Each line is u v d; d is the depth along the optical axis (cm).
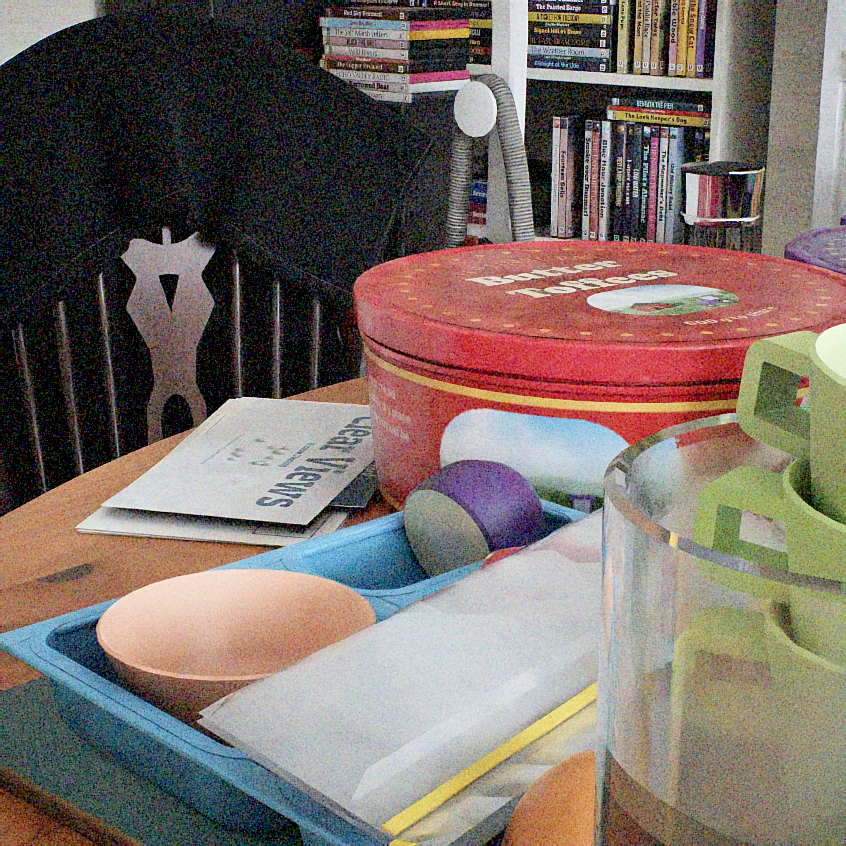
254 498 72.6
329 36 252.4
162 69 160.7
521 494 58.0
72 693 48.3
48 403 174.2
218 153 166.8
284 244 168.9
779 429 23.8
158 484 74.4
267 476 75.9
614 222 246.3
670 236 240.4
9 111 158.6
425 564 60.2
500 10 214.0
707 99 239.4
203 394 179.6
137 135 159.6
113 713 45.3
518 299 69.9
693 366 62.0
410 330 65.7
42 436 167.0
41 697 52.6
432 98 246.2
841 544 21.1
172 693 46.0
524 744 41.2
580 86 275.3
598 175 246.7
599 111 255.3
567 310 67.9
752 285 73.2
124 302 177.0
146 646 51.0
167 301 172.7
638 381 62.0
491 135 219.2
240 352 171.0
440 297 70.2
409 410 67.7
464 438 65.7
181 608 52.3
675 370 61.9
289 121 166.8
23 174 159.7
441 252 80.1
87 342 167.6
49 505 73.6
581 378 62.2
